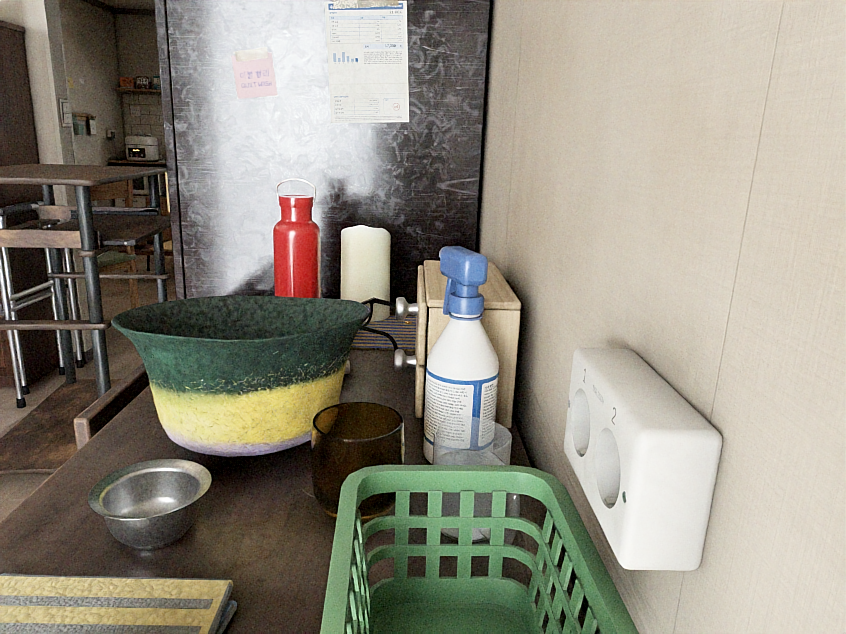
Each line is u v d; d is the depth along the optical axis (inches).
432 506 16.70
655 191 14.21
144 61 250.58
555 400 23.09
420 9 44.70
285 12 44.59
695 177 12.22
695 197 12.20
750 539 9.91
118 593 16.48
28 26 106.78
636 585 14.62
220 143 46.93
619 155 16.77
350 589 12.89
